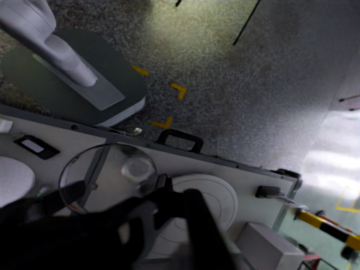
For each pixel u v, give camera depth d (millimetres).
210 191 296
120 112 569
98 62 518
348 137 1774
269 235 360
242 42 1044
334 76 1484
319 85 1423
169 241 280
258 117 1212
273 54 1161
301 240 1772
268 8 1076
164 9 831
